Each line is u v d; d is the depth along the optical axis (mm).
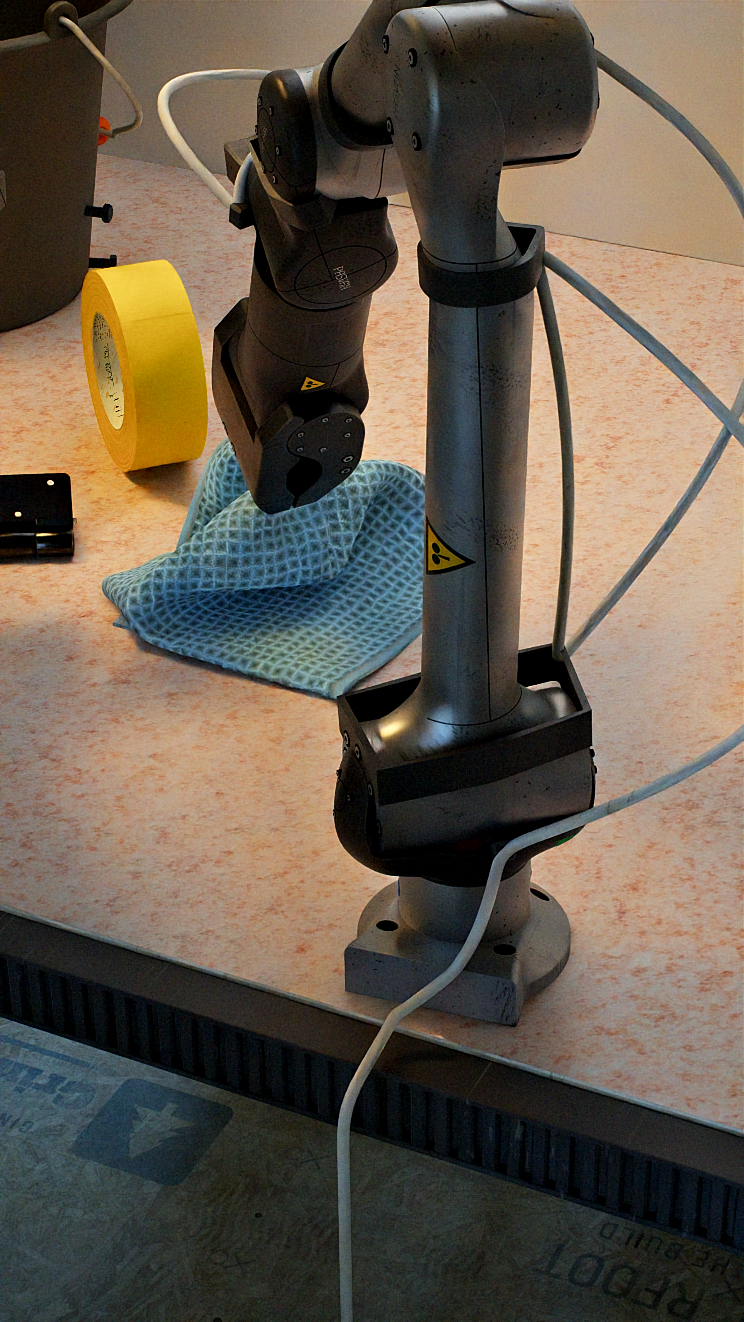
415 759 1218
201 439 1722
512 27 1045
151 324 1684
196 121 2205
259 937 1332
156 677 1543
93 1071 2558
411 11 1049
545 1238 2359
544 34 1047
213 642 1559
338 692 1515
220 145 2206
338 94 1214
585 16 2004
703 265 2050
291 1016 1283
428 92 1035
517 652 1225
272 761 1467
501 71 1040
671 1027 1269
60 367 1902
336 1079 1270
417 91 1043
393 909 1311
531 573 1643
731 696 1520
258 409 1459
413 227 2119
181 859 1389
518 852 1266
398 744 1235
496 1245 2352
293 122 1249
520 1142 1231
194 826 1414
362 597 1603
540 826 1299
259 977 1304
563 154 1085
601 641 1573
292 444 1463
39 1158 2453
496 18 1047
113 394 1778
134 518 1708
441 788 1229
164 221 2134
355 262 1326
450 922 1280
